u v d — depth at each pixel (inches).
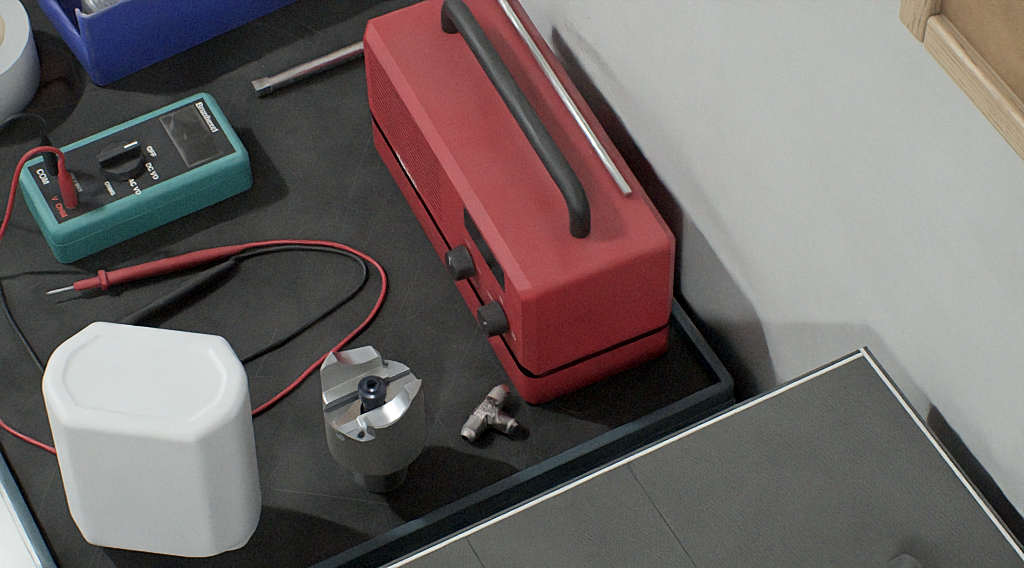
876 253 56.73
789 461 54.53
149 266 68.70
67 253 69.00
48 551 63.23
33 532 63.56
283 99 73.01
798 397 55.57
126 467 58.80
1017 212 50.01
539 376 66.58
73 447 58.44
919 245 54.58
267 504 64.40
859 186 56.17
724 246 65.01
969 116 50.26
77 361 58.80
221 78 73.56
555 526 53.61
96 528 61.16
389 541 63.20
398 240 69.68
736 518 53.65
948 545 53.16
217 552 61.55
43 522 64.20
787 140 58.77
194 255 68.95
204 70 73.76
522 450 65.28
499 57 65.46
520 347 64.34
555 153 63.24
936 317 55.21
